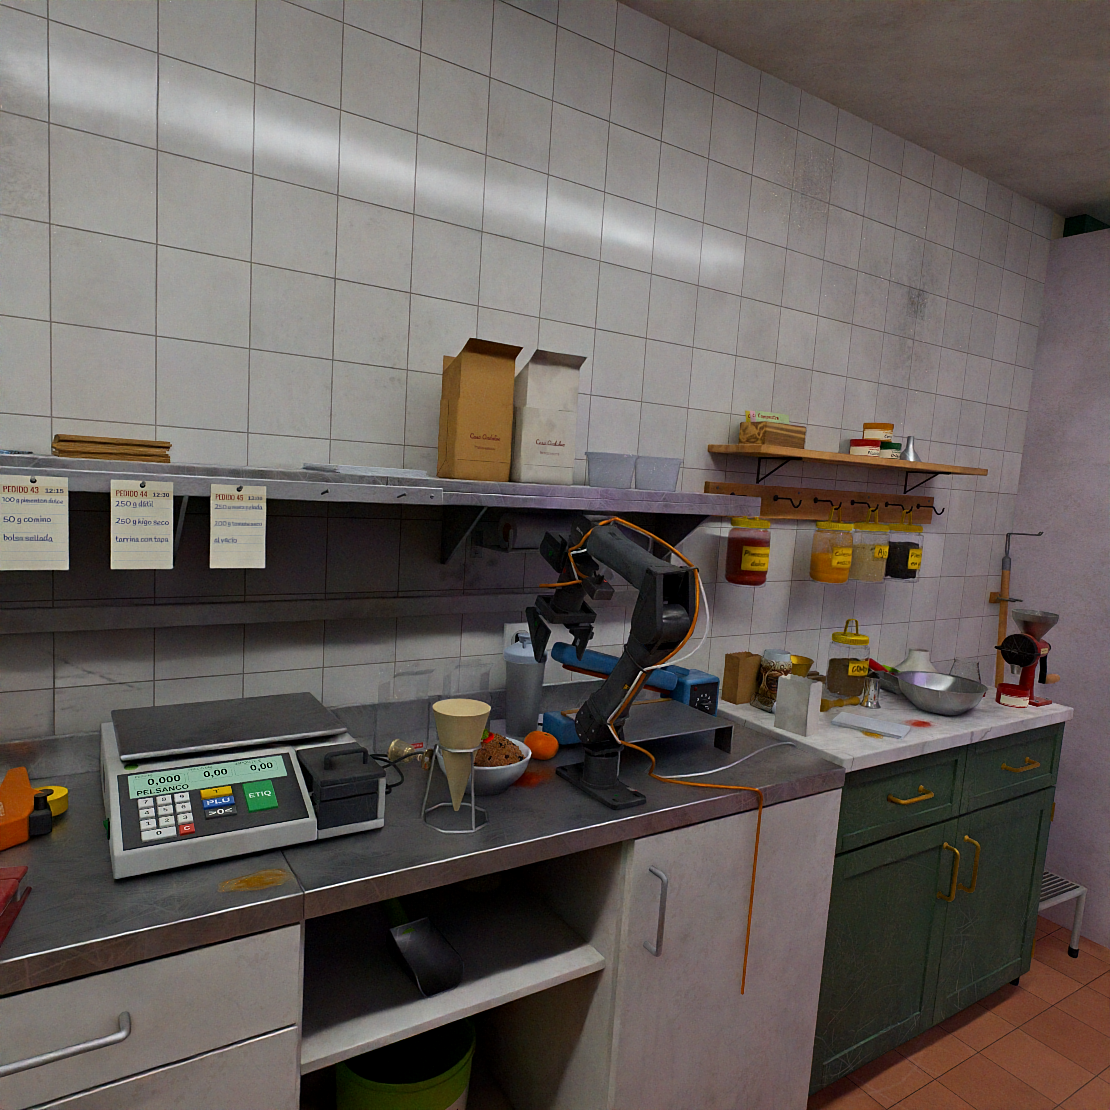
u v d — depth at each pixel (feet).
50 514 3.422
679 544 6.200
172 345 4.377
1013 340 8.906
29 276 3.991
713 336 6.496
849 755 5.517
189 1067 3.167
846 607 7.911
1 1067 2.698
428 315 5.153
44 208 3.987
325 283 4.776
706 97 6.137
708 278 6.387
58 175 4.000
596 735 4.523
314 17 4.548
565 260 5.651
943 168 7.827
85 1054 2.950
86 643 4.341
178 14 4.188
